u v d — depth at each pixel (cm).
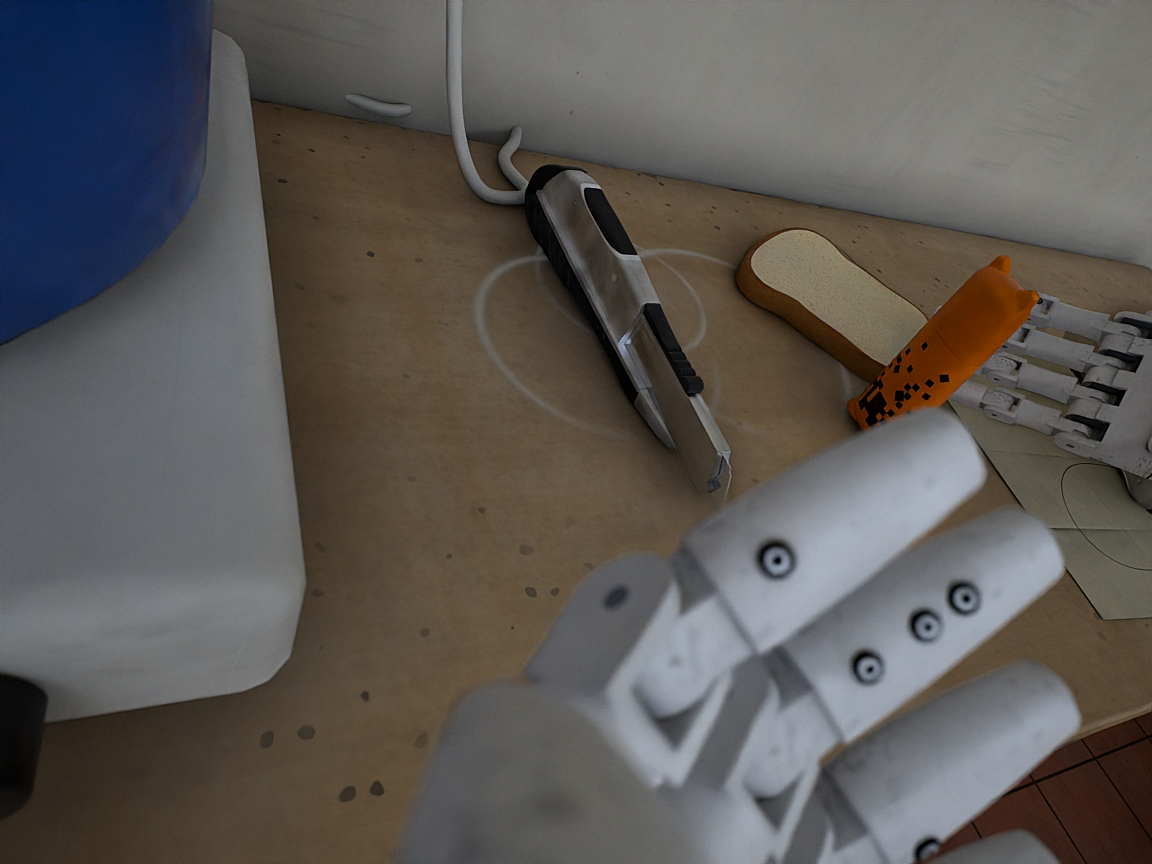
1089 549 39.5
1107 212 73.3
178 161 17.7
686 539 7.5
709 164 53.0
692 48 45.6
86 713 16.2
